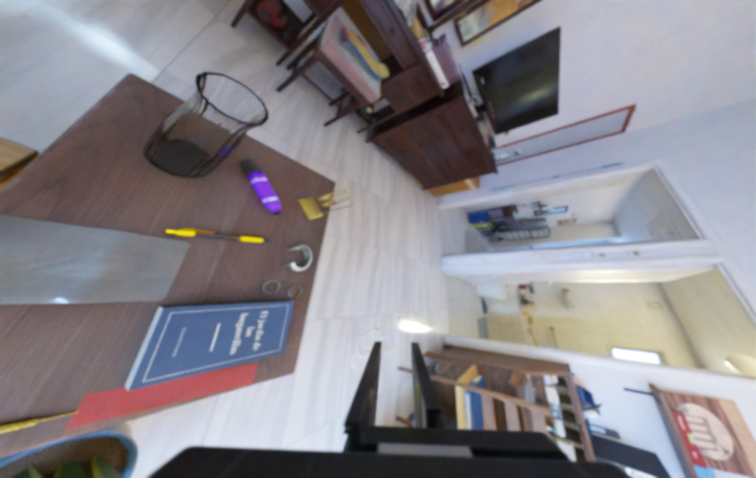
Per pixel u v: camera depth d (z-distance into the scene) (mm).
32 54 600
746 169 1615
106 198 272
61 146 253
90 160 268
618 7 1236
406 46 1162
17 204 224
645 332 3159
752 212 1519
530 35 1383
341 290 1298
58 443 390
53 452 394
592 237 4547
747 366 1849
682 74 1584
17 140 553
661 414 1366
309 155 1331
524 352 1874
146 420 618
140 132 310
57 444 399
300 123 1330
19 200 225
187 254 322
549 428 1419
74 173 256
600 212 4105
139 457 595
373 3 991
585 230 4662
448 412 1581
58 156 250
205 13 1011
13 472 363
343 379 1173
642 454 1318
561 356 1738
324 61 1060
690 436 1213
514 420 1103
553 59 1334
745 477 1170
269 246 423
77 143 263
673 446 1311
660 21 1291
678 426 1242
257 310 360
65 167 252
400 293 1797
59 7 658
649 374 1478
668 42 1393
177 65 873
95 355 241
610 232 4420
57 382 220
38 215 232
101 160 275
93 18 711
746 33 1333
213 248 350
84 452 418
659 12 1251
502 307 3691
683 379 1392
